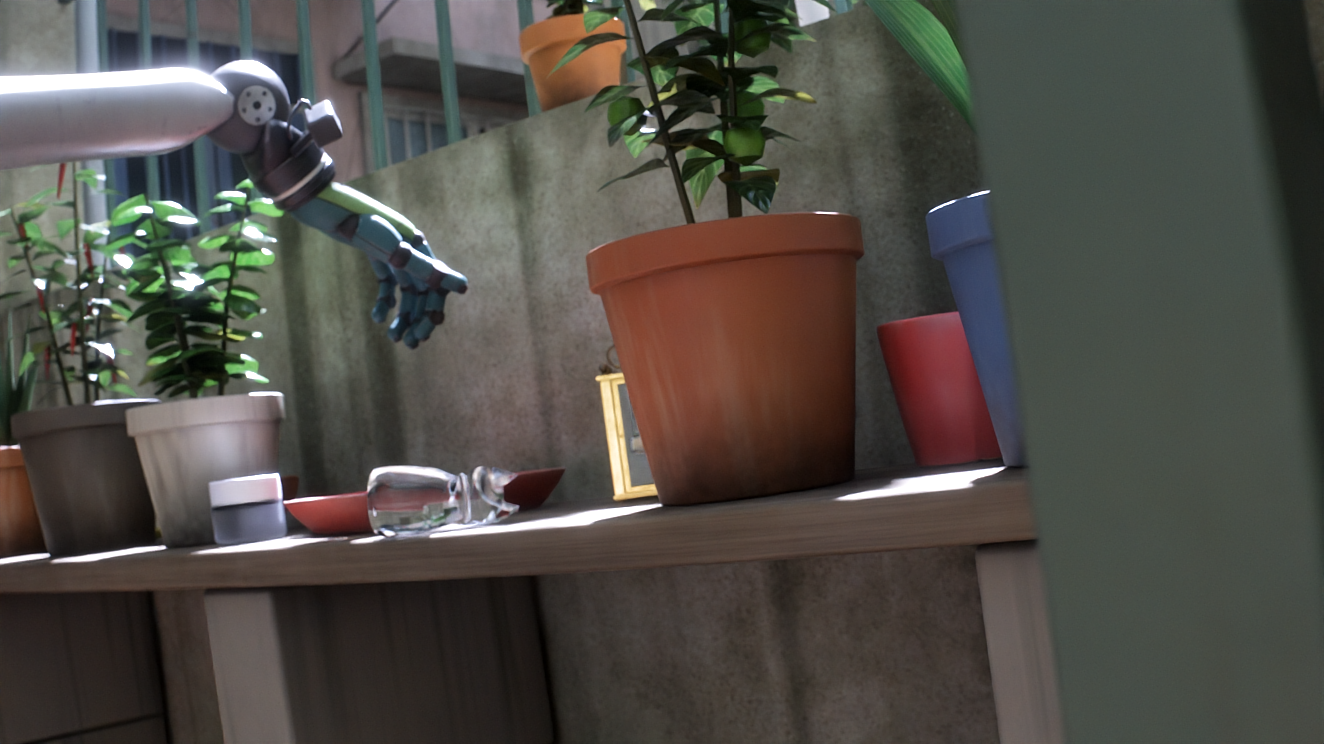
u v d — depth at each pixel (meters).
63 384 1.388
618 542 0.804
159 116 0.996
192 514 1.194
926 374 0.887
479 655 1.185
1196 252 0.170
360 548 0.937
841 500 0.721
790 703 1.114
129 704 1.585
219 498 1.121
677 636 1.178
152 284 1.325
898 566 1.059
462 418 1.323
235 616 1.046
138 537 1.361
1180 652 0.171
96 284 1.725
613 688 1.220
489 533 0.865
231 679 1.053
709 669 1.160
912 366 0.893
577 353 1.239
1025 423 0.184
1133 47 0.175
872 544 0.710
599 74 1.279
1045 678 0.669
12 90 0.929
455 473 1.330
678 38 0.898
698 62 0.887
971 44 0.188
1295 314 0.165
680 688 1.177
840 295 0.874
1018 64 0.184
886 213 1.064
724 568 1.150
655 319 0.846
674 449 0.855
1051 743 0.667
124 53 4.989
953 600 1.032
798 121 1.108
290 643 1.028
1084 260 0.179
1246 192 0.167
